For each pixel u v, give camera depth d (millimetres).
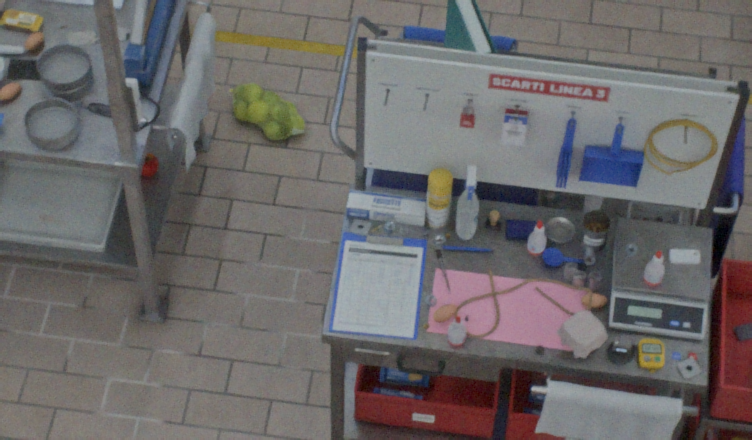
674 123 4201
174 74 6060
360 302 4436
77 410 5253
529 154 4408
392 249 4537
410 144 4445
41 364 5347
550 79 4153
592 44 6182
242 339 5413
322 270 5575
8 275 5541
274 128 5842
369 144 4470
